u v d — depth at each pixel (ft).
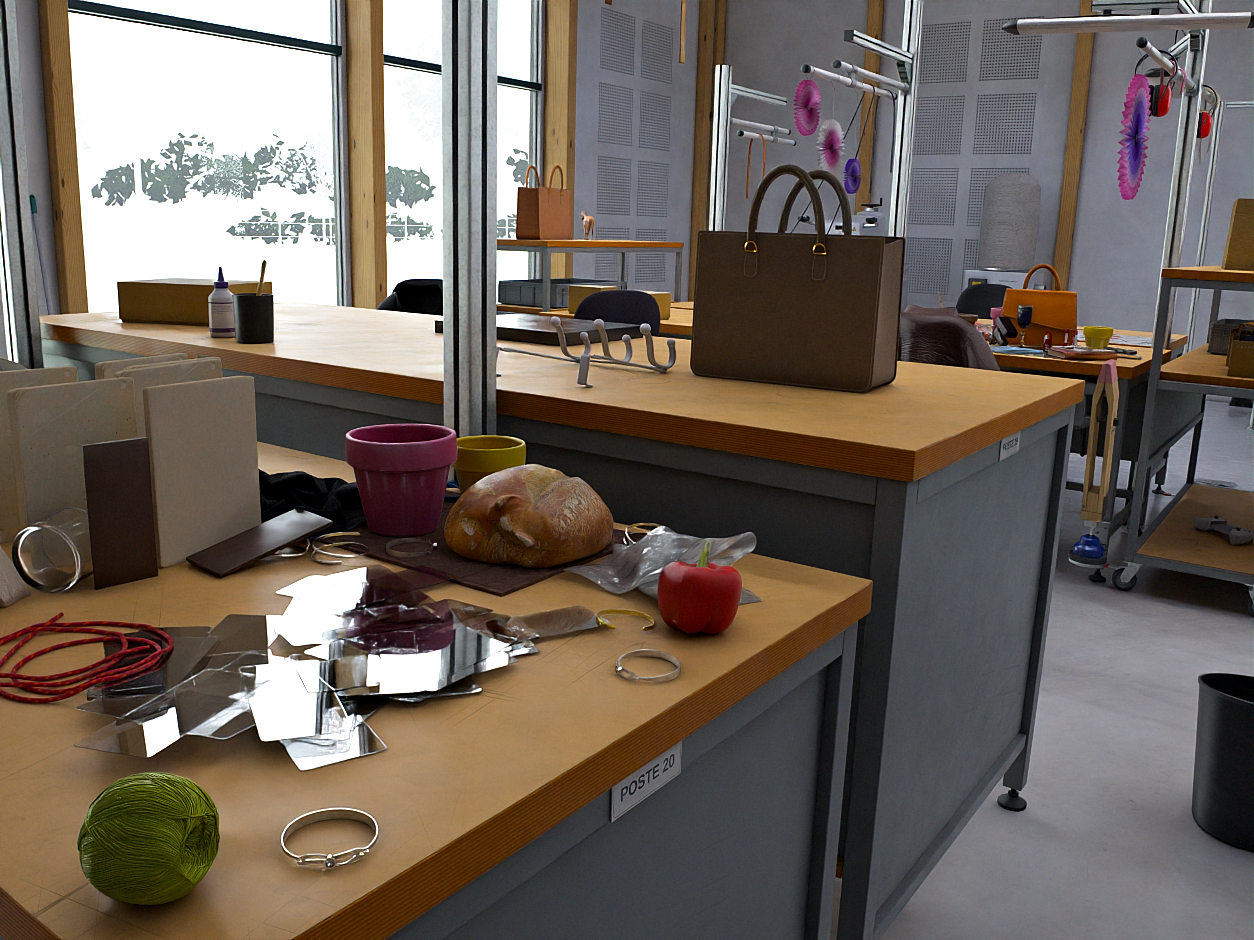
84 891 2.017
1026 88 27.908
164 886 1.914
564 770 2.552
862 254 5.551
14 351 8.091
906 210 15.352
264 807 2.343
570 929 2.837
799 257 5.732
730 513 4.860
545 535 3.940
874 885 4.753
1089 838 6.761
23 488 3.726
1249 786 6.509
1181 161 13.067
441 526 4.537
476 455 4.591
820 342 5.732
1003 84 28.238
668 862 3.232
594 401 5.156
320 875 2.103
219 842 2.202
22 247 8.003
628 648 3.311
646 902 3.159
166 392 3.826
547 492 4.062
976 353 10.135
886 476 4.278
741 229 33.695
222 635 3.308
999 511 5.686
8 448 4.118
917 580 4.738
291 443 6.736
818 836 4.177
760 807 3.728
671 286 33.146
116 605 3.534
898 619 4.433
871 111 30.216
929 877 6.317
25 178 7.898
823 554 4.611
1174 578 12.148
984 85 28.535
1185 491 14.518
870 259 5.534
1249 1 24.550
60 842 2.174
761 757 3.667
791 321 5.807
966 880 6.292
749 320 5.935
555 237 17.235
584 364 5.558
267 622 3.428
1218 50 25.119
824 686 4.035
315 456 5.877
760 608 3.696
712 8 32.062
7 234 7.861
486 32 4.932
